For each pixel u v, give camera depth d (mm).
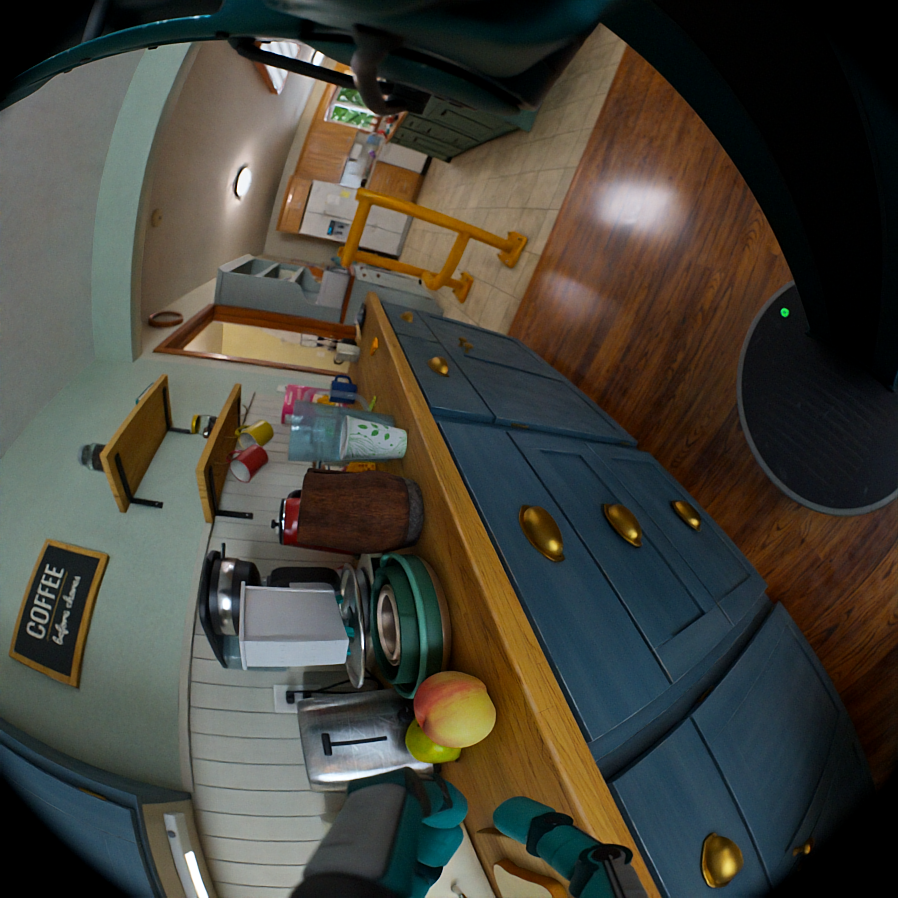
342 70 3141
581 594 379
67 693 240
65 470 661
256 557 819
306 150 3910
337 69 3104
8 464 489
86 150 461
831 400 372
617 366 1217
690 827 105
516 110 78
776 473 486
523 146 1949
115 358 1213
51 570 415
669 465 970
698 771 169
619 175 1166
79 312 910
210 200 2079
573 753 183
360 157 4471
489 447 617
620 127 1107
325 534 418
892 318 137
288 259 5045
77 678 284
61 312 766
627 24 86
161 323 1656
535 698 226
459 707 236
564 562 421
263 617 316
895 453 224
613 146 1173
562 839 52
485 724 231
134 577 586
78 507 612
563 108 1502
